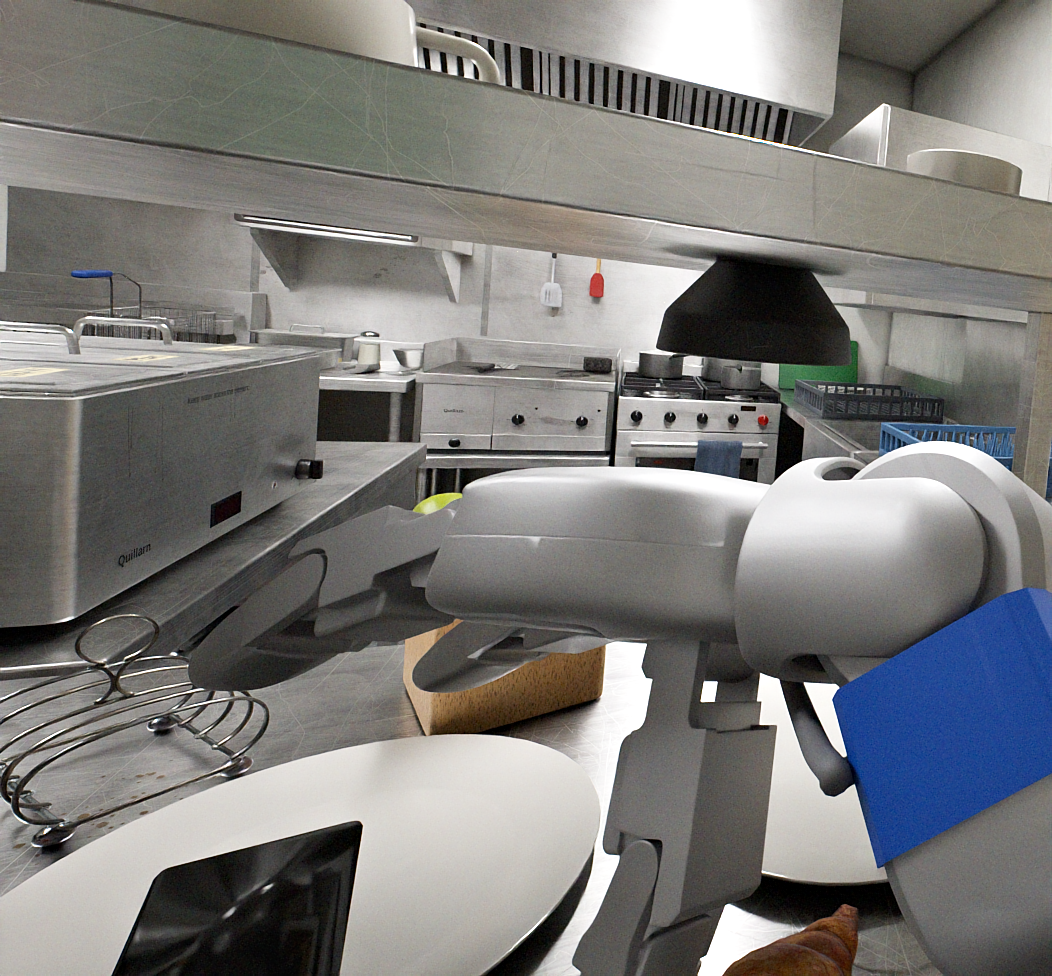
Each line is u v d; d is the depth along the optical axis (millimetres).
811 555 145
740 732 166
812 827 477
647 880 147
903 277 435
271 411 939
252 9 299
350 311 2782
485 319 2984
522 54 2788
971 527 141
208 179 282
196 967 209
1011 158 2147
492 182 247
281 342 2509
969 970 114
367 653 648
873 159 1994
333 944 222
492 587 156
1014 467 759
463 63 2743
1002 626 126
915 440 1738
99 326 2360
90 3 201
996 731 119
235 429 857
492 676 240
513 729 559
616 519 159
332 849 252
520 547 158
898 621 135
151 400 703
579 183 259
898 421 2748
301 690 581
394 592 176
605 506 160
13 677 572
